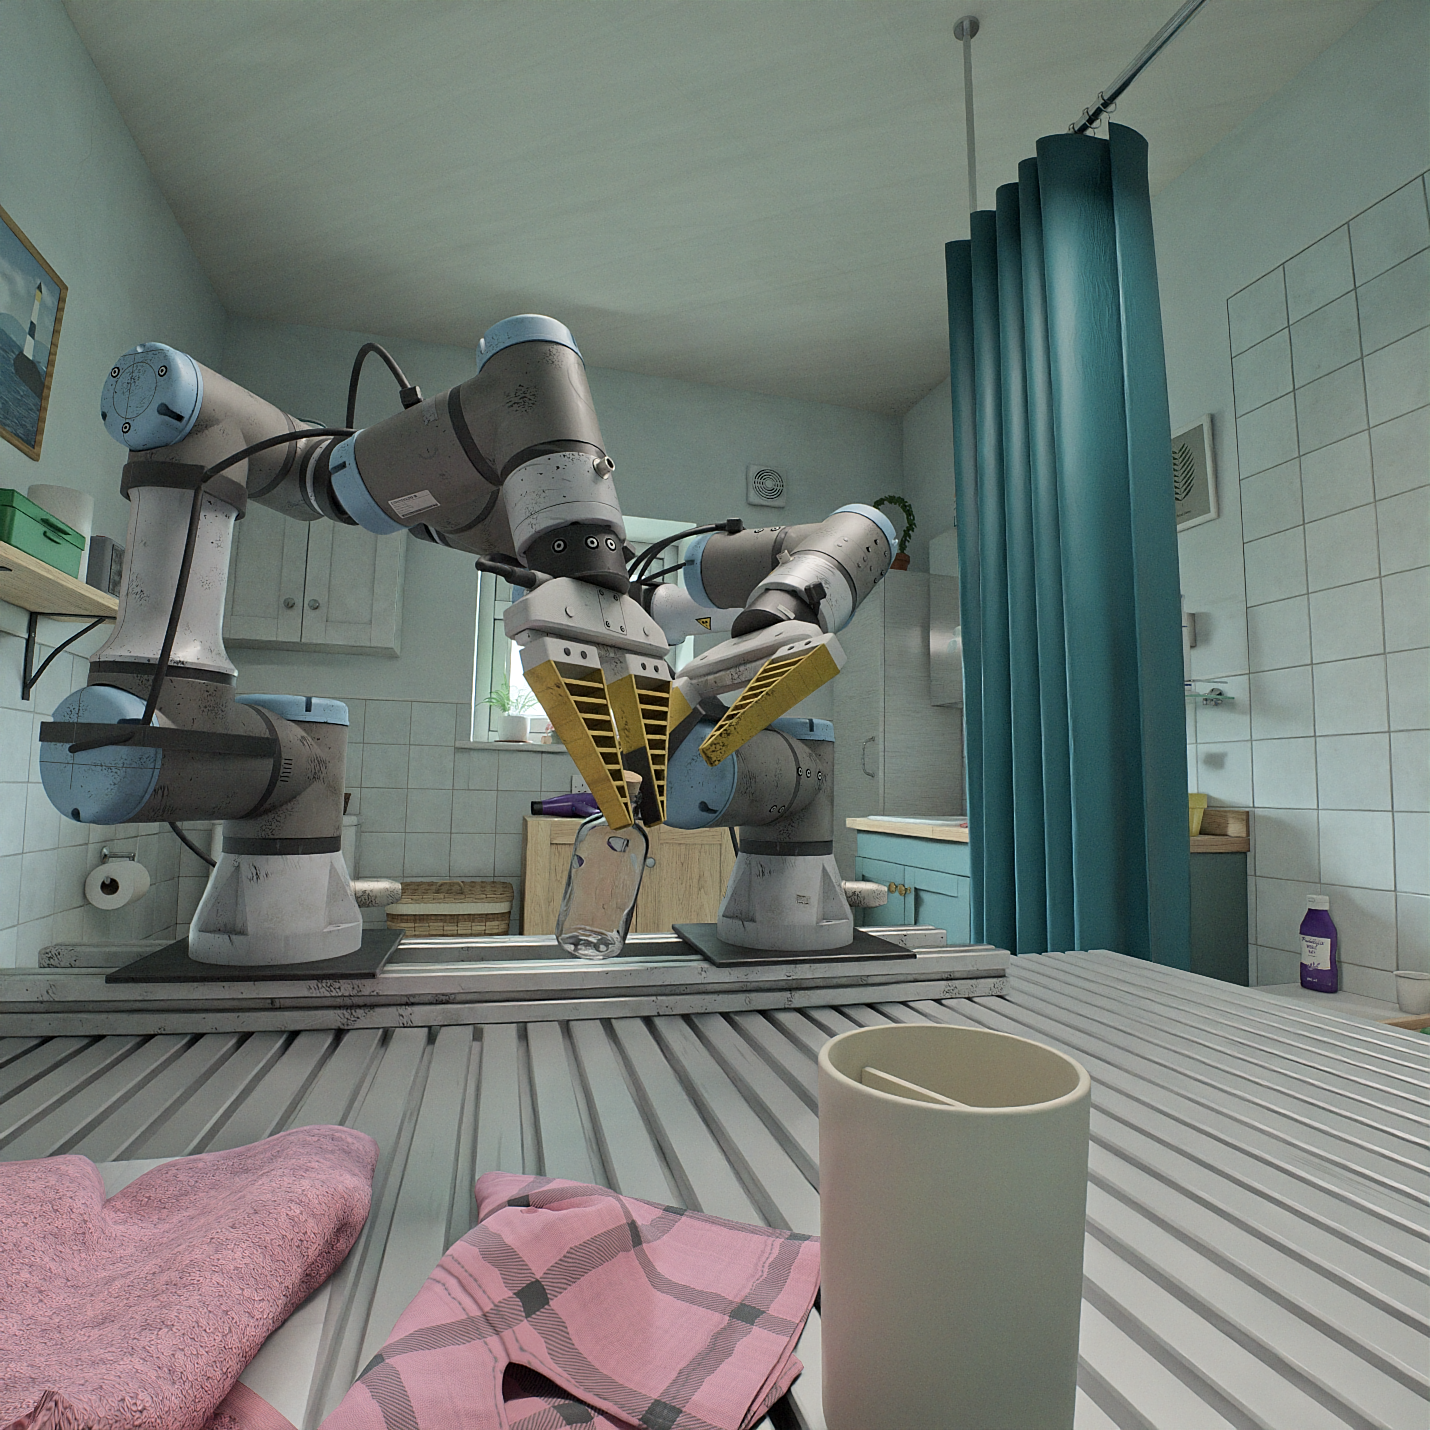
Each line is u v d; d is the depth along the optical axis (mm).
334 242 2322
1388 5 1461
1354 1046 573
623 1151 402
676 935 792
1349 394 1558
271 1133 413
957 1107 191
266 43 1650
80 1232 251
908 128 1881
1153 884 1108
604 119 1874
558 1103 462
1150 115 1803
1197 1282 291
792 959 664
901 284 2497
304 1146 325
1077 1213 197
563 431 436
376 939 697
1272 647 1715
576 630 408
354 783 2696
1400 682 1451
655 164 2018
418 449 457
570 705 391
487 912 2437
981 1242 187
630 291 2566
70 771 491
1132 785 1149
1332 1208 342
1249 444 1784
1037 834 1248
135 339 2021
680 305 2639
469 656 2833
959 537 1453
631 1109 456
